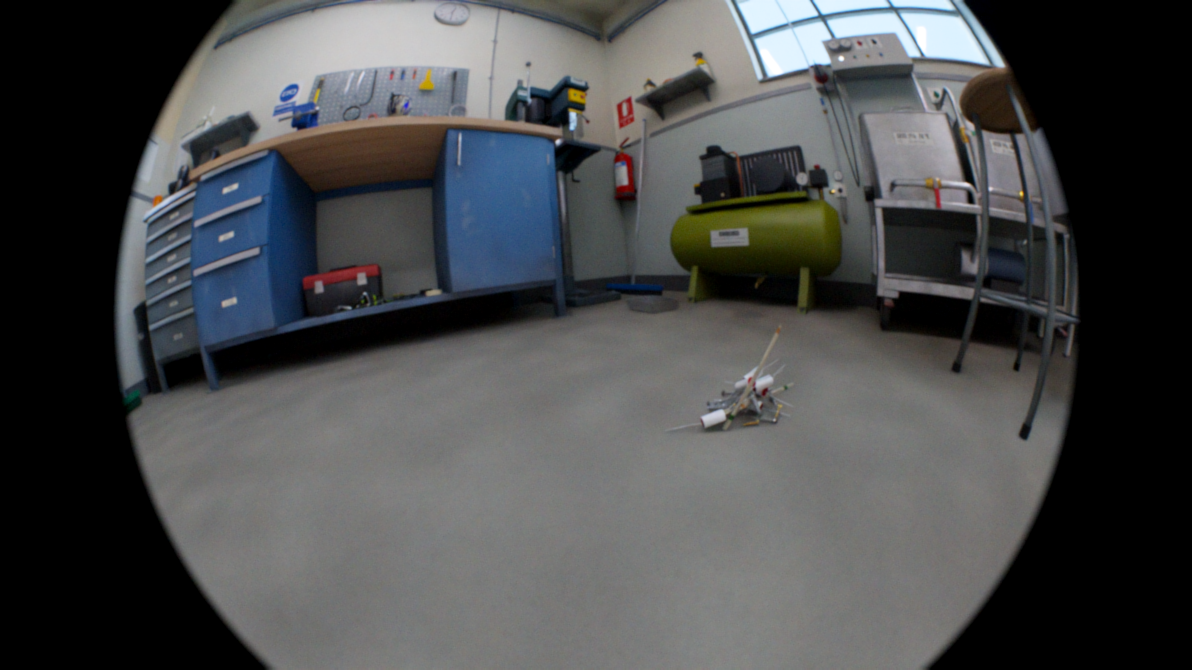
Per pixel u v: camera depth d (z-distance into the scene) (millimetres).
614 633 106
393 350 882
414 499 230
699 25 1195
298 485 180
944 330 471
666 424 383
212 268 282
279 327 555
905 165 447
